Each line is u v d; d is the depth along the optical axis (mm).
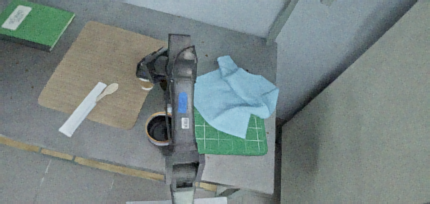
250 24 1118
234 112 910
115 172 1398
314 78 1387
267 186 829
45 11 947
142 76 780
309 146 1330
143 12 1073
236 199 1619
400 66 819
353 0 927
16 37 864
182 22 1094
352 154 977
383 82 890
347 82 1120
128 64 929
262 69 1067
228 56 1054
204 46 1057
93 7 1029
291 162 1494
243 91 965
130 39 985
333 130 1147
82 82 854
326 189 1090
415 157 683
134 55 953
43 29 906
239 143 878
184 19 1106
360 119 977
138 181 1540
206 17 1118
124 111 839
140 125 833
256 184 825
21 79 811
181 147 540
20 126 739
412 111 732
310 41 1153
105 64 907
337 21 1028
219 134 877
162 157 799
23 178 1386
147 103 876
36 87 811
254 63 1073
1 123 728
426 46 718
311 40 1147
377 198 790
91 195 1439
